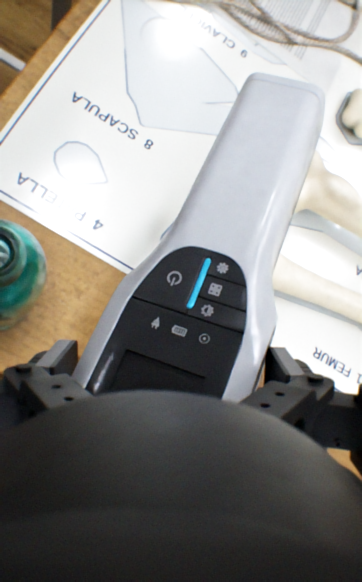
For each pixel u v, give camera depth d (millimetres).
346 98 562
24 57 1247
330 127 546
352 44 581
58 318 410
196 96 487
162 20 487
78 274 421
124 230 440
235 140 219
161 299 187
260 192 204
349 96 564
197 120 484
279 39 530
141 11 479
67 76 441
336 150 543
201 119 486
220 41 509
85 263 425
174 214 460
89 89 447
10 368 149
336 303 481
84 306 419
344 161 545
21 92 424
